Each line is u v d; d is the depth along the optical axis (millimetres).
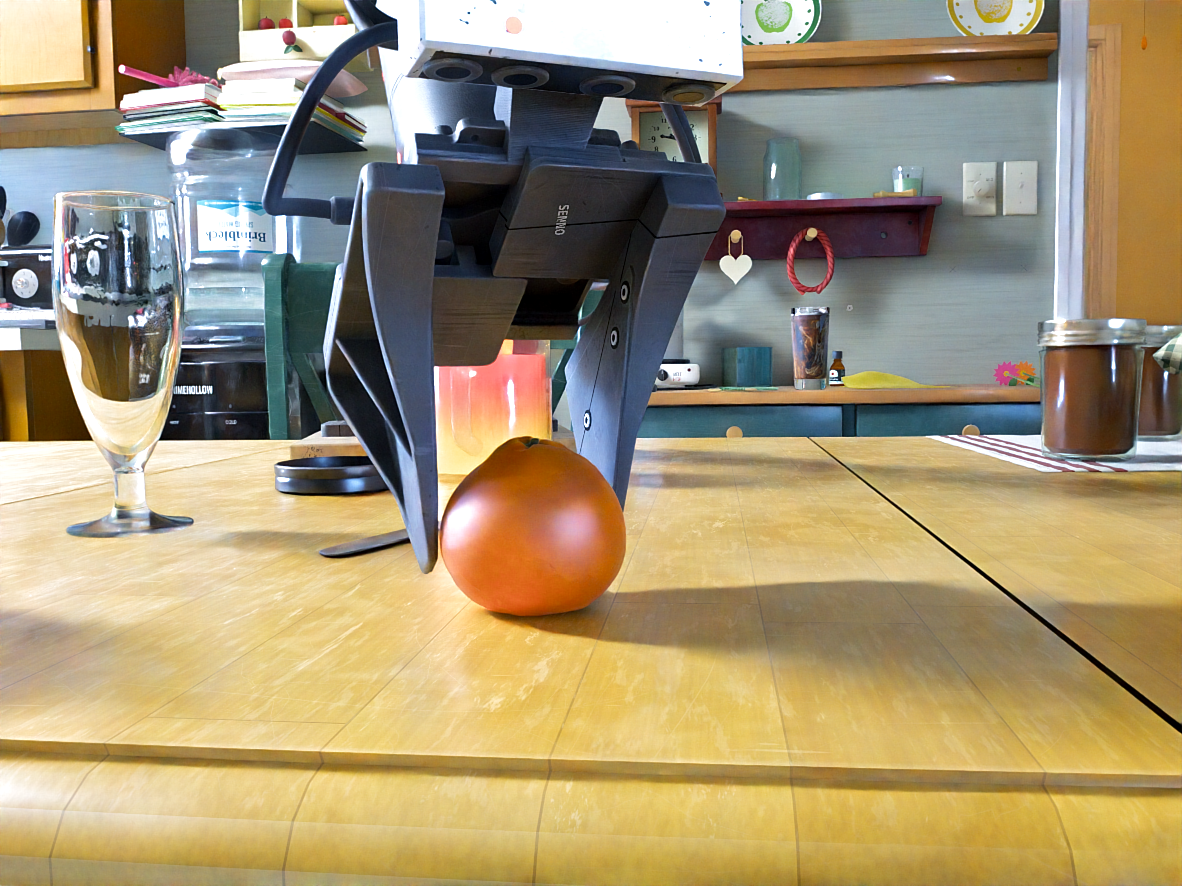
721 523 477
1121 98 3899
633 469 725
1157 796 181
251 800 192
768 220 2221
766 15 2185
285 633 290
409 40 252
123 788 196
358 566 386
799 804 183
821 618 299
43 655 270
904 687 235
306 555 410
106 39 2063
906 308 2223
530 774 196
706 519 490
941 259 2206
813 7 2166
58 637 288
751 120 2227
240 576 371
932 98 2180
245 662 262
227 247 2049
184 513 535
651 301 318
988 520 474
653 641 277
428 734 209
